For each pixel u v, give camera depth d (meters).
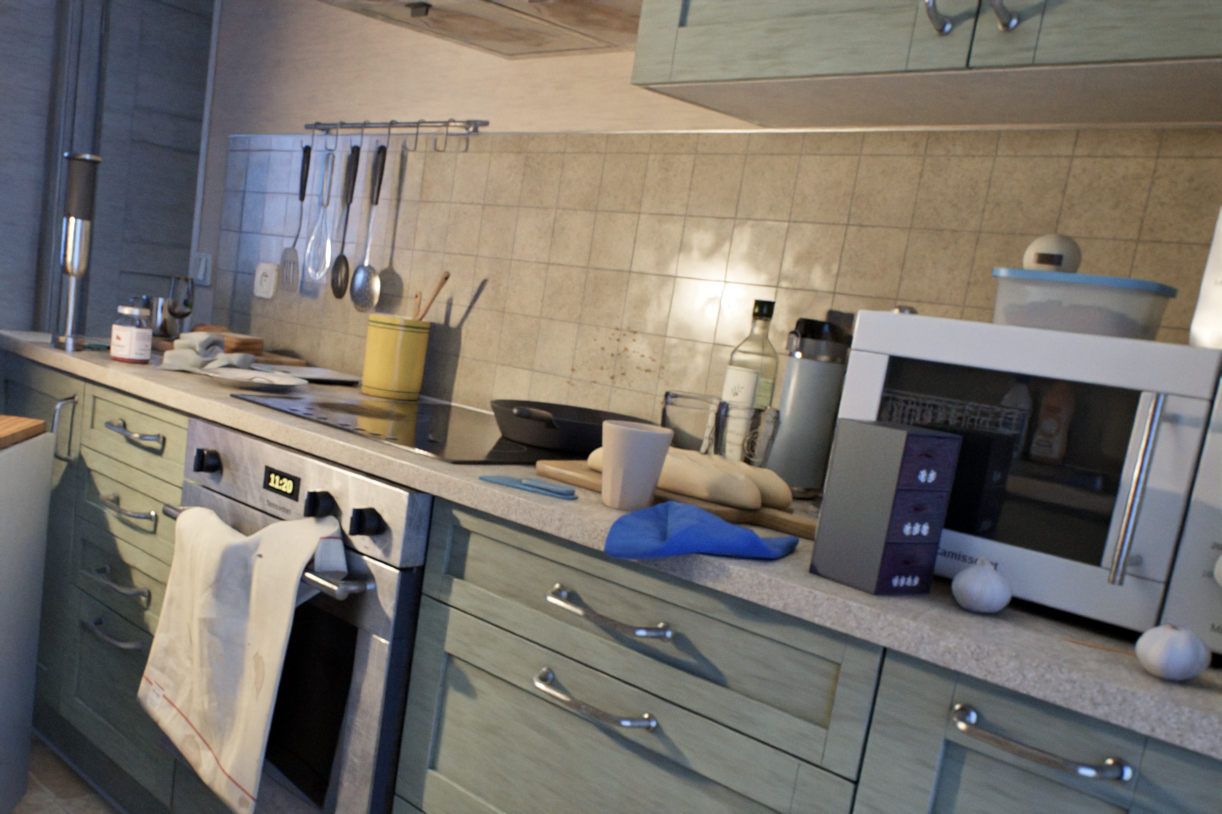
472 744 1.575
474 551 1.566
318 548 1.660
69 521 2.496
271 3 2.944
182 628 1.941
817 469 1.728
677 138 2.006
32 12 3.828
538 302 2.256
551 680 1.451
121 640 2.323
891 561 1.151
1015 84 1.356
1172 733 0.907
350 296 2.599
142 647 2.257
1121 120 1.471
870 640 1.093
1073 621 1.154
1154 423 1.026
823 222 1.803
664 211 2.029
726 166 1.933
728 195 1.931
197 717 1.908
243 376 2.347
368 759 1.663
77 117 3.872
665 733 1.323
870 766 1.138
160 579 2.200
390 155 2.585
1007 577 1.165
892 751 1.121
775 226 1.866
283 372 2.465
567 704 1.371
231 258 3.083
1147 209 1.469
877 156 1.736
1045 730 1.017
